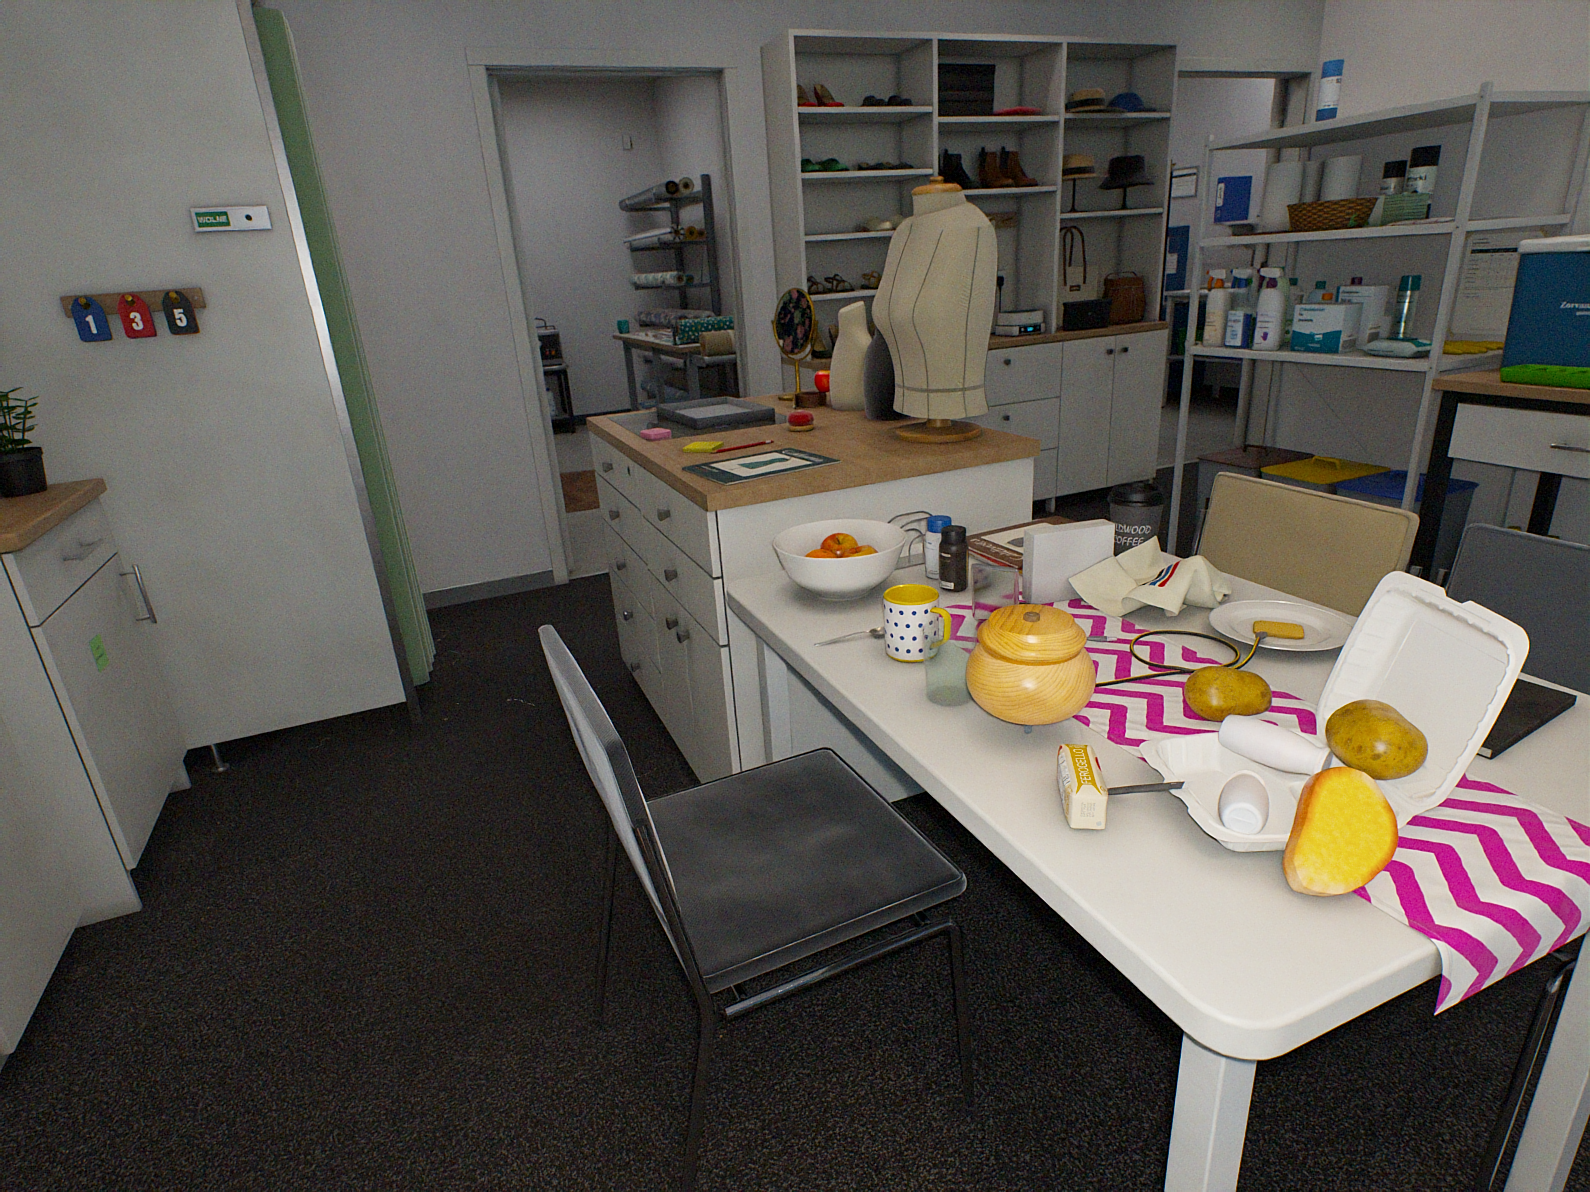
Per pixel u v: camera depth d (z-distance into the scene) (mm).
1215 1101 767
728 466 1907
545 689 3018
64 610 1936
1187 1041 785
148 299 2223
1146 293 4570
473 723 2819
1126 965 767
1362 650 960
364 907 2010
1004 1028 1580
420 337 3527
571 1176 1374
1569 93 2371
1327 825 803
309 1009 1733
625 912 1935
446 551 3816
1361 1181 1286
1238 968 725
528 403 3751
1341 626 1287
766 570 1814
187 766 2681
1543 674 1416
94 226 2152
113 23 2055
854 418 2402
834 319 4175
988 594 1381
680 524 1932
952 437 2013
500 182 3461
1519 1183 1206
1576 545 1377
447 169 3389
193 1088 1576
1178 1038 1536
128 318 2193
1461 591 1523
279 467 2462
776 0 3664
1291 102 4950
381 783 2512
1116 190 4564
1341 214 2703
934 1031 1584
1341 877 782
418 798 2425
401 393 3561
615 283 8126
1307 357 2840
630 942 1847
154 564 2415
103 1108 1549
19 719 1843
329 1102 1530
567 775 2486
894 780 2120
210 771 2643
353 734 2804
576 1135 1439
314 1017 1713
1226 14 4517
